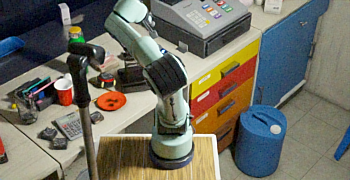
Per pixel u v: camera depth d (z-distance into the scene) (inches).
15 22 172.64
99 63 54.68
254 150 111.49
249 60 106.81
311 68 139.16
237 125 118.46
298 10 113.12
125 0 60.27
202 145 72.80
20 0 185.35
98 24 105.41
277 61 118.85
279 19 108.49
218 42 95.85
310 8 116.91
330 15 126.50
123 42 56.37
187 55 96.60
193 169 69.02
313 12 119.50
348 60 129.29
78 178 102.00
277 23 119.23
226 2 100.59
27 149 75.76
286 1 114.78
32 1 184.86
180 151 67.40
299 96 141.97
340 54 130.12
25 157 74.43
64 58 95.20
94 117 80.69
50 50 97.31
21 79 89.73
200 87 95.69
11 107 82.91
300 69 135.71
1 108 83.28
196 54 96.24
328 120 133.93
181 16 94.64
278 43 112.13
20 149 75.74
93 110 83.21
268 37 106.57
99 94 86.62
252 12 110.46
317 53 135.18
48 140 77.35
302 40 126.85
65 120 80.06
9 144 76.56
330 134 129.56
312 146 125.94
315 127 131.63
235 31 97.92
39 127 79.70
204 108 101.12
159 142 66.64
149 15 64.83
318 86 140.54
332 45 130.50
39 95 82.67
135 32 55.48
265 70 115.85
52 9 180.28
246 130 109.69
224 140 116.67
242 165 116.96
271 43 109.21
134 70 87.50
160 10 98.04
